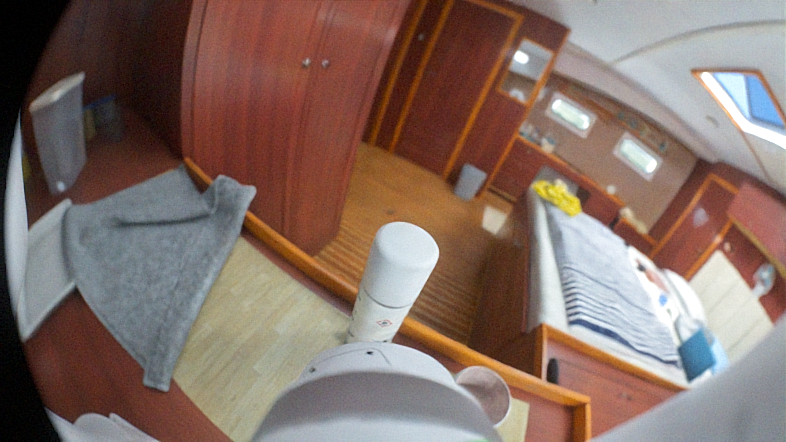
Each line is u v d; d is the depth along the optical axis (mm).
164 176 321
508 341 768
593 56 1970
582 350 629
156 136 387
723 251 1331
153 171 317
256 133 574
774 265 690
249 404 177
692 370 652
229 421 151
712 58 597
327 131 895
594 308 744
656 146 2312
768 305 651
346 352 94
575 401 299
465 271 1739
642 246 2482
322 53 619
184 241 266
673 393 579
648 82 1612
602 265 1029
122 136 315
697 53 685
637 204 2674
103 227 168
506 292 1066
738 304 954
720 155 1515
